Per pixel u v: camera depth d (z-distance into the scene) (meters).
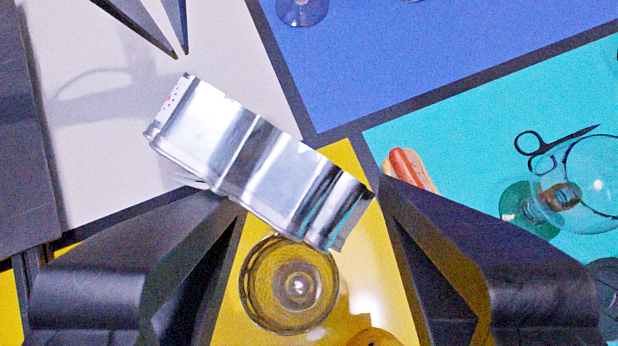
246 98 0.536
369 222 0.480
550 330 0.071
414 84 0.533
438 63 0.542
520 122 0.512
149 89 0.545
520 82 0.529
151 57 0.561
